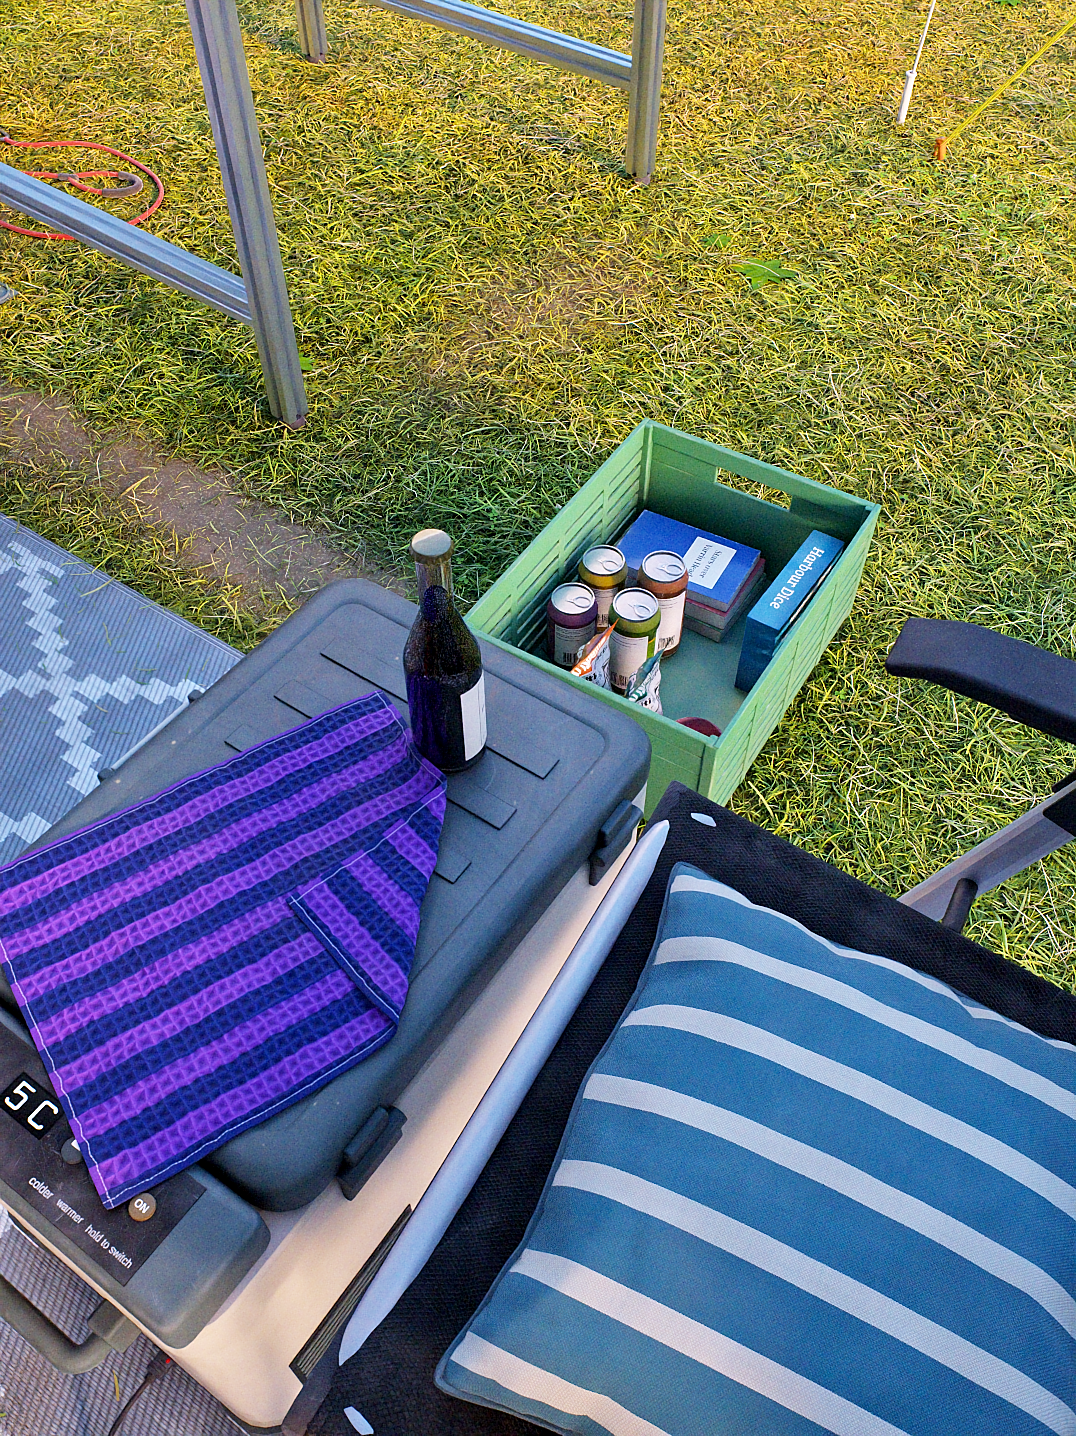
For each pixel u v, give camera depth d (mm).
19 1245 1177
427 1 2486
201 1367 856
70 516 1840
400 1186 979
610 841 993
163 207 2407
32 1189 786
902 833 1478
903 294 2207
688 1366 609
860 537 1515
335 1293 964
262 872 932
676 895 800
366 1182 872
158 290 2223
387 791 979
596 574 1590
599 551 1617
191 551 1790
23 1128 811
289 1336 915
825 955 753
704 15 2968
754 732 1451
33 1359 1115
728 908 778
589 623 1559
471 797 977
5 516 1832
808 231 2334
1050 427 1949
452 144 2562
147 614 1705
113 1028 850
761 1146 664
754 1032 705
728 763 1401
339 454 1920
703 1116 676
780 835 1477
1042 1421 617
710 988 731
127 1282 751
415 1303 679
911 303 2189
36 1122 813
